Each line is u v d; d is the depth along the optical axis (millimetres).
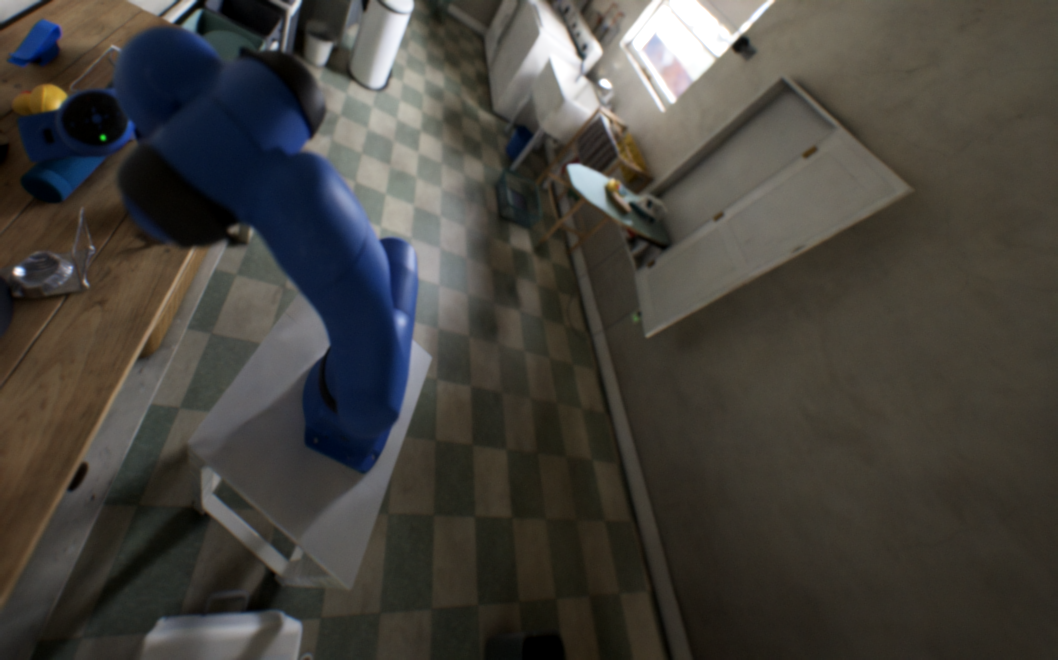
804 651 1338
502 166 3273
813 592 1357
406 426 783
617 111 3076
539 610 1501
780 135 1878
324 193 351
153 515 1092
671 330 2127
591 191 2048
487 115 3658
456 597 1376
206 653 707
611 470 2082
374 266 428
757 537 1540
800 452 1493
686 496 1821
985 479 1109
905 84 1513
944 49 1439
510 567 1530
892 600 1198
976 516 1105
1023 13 1287
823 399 1475
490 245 2592
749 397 1699
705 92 2360
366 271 413
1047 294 1101
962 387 1190
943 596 1118
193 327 1399
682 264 2004
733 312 1859
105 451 976
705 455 1796
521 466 1803
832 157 1542
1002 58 1302
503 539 1576
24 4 870
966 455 1149
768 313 1723
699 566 1694
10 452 512
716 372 1853
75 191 722
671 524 1847
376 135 2584
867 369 1389
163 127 325
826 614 1315
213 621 804
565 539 1721
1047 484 1022
